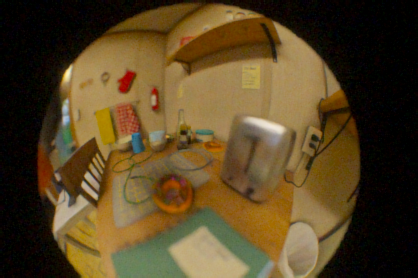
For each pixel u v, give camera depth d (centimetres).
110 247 7.9
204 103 58.5
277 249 8.9
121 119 72.2
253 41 12.1
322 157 16.1
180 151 42.8
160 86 86.8
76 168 11.6
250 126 14.8
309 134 18.0
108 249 7.3
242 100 38.8
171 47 46.5
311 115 15.6
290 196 19.6
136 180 25.3
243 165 18.5
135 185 23.5
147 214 16.6
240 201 20.6
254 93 32.2
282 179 26.7
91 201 13.9
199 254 9.9
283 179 26.7
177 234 12.7
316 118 13.9
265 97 28.9
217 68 37.7
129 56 36.5
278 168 13.2
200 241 11.8
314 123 15.7
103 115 55.3
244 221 16.1
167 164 33.6
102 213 13.5
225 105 47.7
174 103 86.3
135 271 5.5
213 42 20.8
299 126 22.4
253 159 16.3
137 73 58.3
